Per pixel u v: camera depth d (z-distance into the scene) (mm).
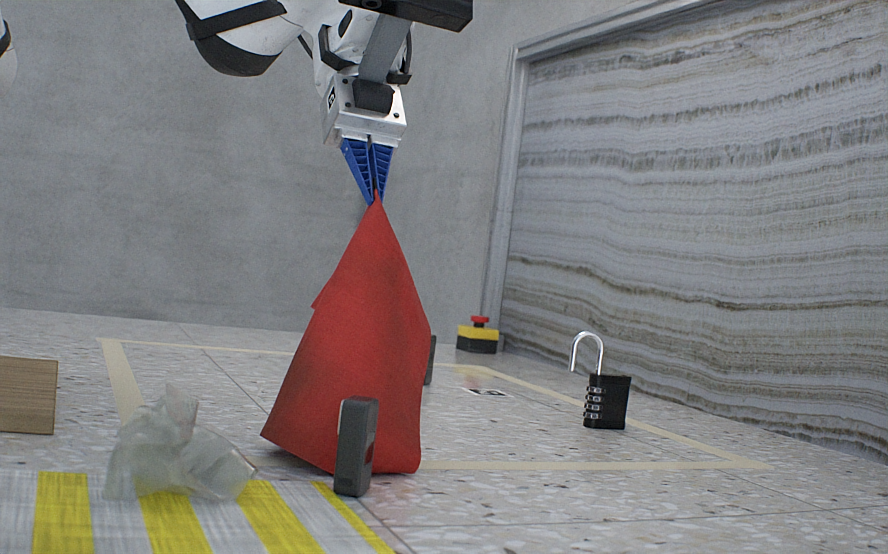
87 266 3038
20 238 2938
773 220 1307
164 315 3159
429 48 2964
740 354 1347
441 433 1000
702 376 1424
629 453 1002
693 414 1369
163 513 584
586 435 1089
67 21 2937
